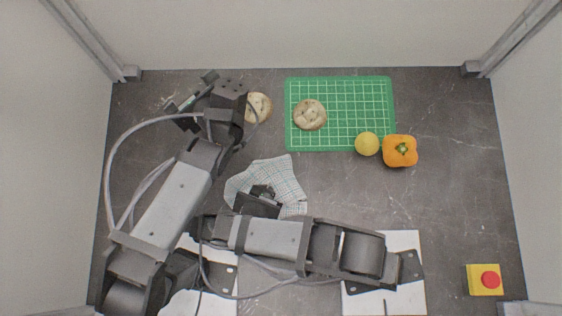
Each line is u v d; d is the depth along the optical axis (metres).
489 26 0.945
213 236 0.714
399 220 1.005
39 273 0.775
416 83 1.112
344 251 0.604
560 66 0.830
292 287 0.961
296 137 1.068
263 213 0.841
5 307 0.678
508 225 0.999
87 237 0.966
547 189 0.876
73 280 0.899
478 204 1.014
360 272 0.595
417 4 0.865
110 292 0.560
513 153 1.005
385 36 0.982
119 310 0.555
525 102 0.952
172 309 0.933
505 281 0.961
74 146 0.911
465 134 1.068
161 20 0.911
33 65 0.764
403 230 0.981
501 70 1.056
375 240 0.592
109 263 0.544
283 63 1.105
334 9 0.879
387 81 1.112
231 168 1.047
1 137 0.674
